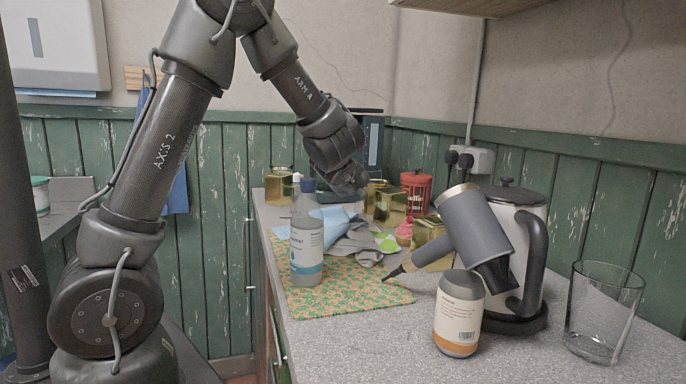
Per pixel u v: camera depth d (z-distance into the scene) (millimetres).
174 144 471
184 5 448
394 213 1027
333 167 610
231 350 1609
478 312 485
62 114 1196
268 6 477
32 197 546
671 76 580
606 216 685
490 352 525
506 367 496
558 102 776
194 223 1423
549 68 795
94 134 1248
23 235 536
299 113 577
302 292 658
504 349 533
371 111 1221
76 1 1045
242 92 1360
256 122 1391
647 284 623
